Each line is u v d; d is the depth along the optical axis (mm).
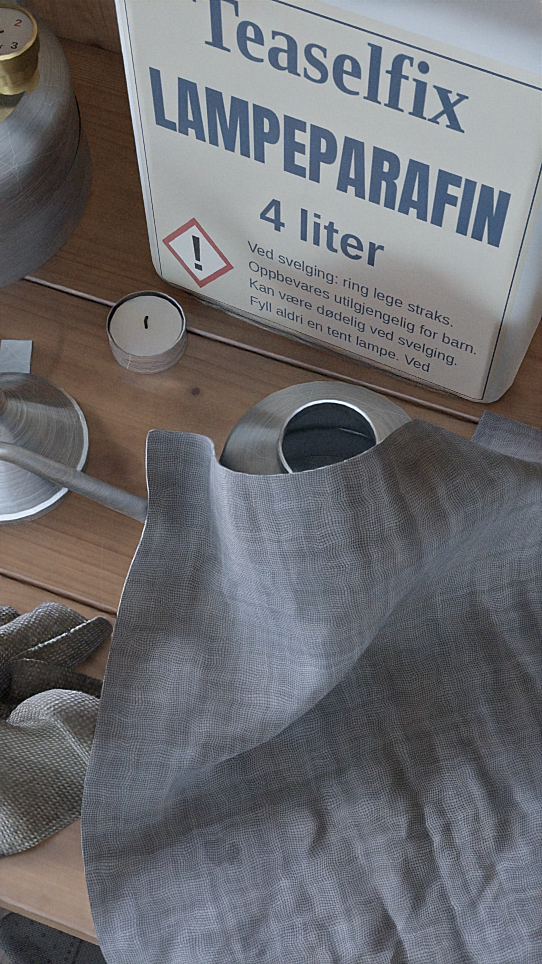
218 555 593
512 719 613
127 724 584
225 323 707
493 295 595
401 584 572
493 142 516
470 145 523
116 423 682
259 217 621
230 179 606
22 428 641
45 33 689
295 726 612
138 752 582
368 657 624
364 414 555
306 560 551
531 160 516
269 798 599
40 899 582
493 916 576
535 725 612
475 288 597
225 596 595
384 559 555
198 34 536
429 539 564
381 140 542
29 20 644
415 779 602
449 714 614
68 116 687
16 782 585
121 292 716
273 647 591
